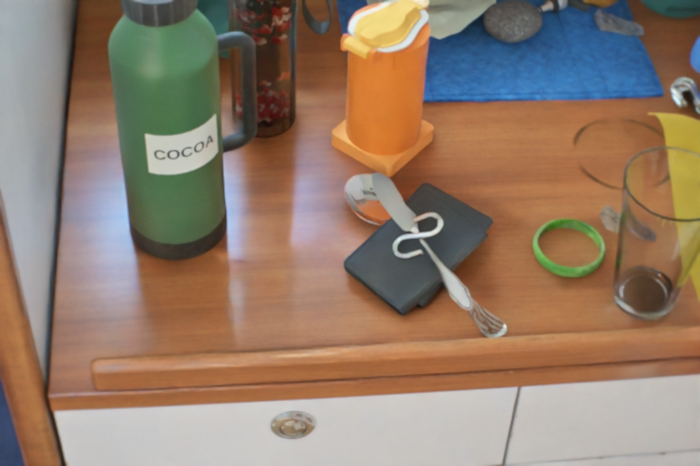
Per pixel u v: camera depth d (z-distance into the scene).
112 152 1.369
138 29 1.103
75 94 1.426
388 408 1.229
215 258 1.277
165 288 1.251
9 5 1.081
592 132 1.412
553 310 1.247
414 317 1.237
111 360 1.149
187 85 1.125
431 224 1.269
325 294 1.252
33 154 1.189
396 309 1.233
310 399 1.201
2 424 1.718
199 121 1.162
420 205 1.282
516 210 1.332
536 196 1.346
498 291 1.261
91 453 1.241
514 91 1.444
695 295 1.265
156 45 1.103
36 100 1.219
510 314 1.243
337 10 1.535
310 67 1.466
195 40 1.116
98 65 1.459
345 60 1.476
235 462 1.271
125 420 1.207
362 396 1.204
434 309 1.244
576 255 1.294
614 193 1.352
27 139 1.157
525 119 1.421
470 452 1.295
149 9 1.078
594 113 1.432
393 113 1.314
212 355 1.157
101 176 1.346
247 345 1.209
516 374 1.201
